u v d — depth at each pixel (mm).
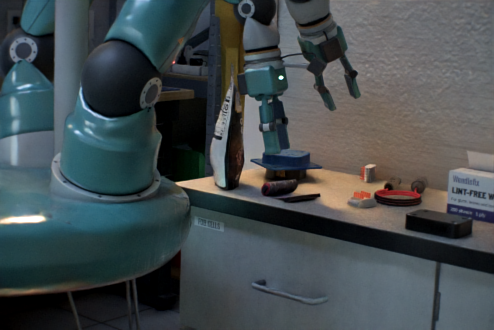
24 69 1630
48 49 1652
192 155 4003
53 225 1273
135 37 1318
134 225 1330
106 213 1329
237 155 1763
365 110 1922
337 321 1607
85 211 1323
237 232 1728
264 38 1658
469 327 1451
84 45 1504
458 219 1487
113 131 1328
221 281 1765
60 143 1520
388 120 1891
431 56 1816
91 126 1334
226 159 1753
